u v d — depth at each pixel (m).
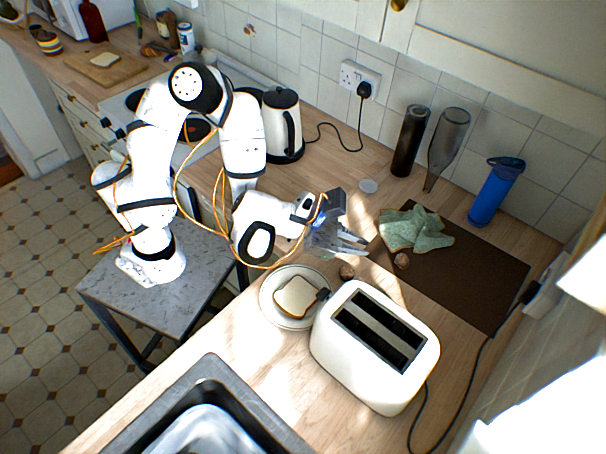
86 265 2.168
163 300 1.211
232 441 0.957
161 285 1.243
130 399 0.900
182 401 0.920
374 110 1.436
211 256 1.319
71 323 1.956
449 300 1.097
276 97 1.281
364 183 1.345
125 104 1.581
